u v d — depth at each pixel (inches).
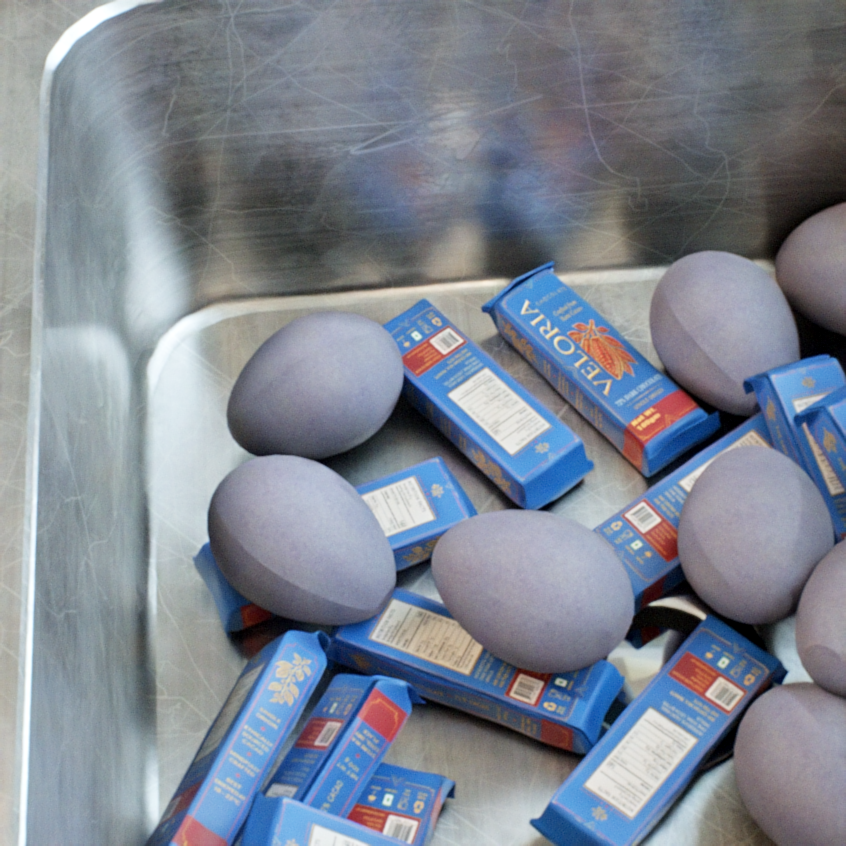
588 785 30.50
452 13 33.37
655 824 30.78
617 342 35.71
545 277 36.65
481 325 37.21
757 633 33.07
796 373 33.56
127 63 33.27
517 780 31.66
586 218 36.88
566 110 35.03
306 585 31.02
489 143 35.42
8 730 24.63
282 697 30.92
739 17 33.90
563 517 31.22
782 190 36.77
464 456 35.44
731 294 34.48
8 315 28.61
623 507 34.71
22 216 29.74
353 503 31.48
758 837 30.98
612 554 30.92
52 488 27.96
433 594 33.75
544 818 30.48
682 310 34.68
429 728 32.25
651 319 35.45
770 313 34.51
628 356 35.51
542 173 36.02
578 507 34.73
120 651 31.45
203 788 29.65
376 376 34.20
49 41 32.00
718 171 36.32
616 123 35.33
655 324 35.24
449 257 37.29
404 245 36.99
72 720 27.35
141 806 31.37
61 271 30.58
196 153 35.02
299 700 31.07
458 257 37.31
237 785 29.90
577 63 34.32
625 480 35.04
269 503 30.98
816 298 35.52
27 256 29.27
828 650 29.47
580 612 30.22
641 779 30.54
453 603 31.01
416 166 35.66
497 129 35.21
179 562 34.26
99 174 33.87
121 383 34.65
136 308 36.10
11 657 25.25
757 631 33.11
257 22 33.19
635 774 30.59
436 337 35.84
